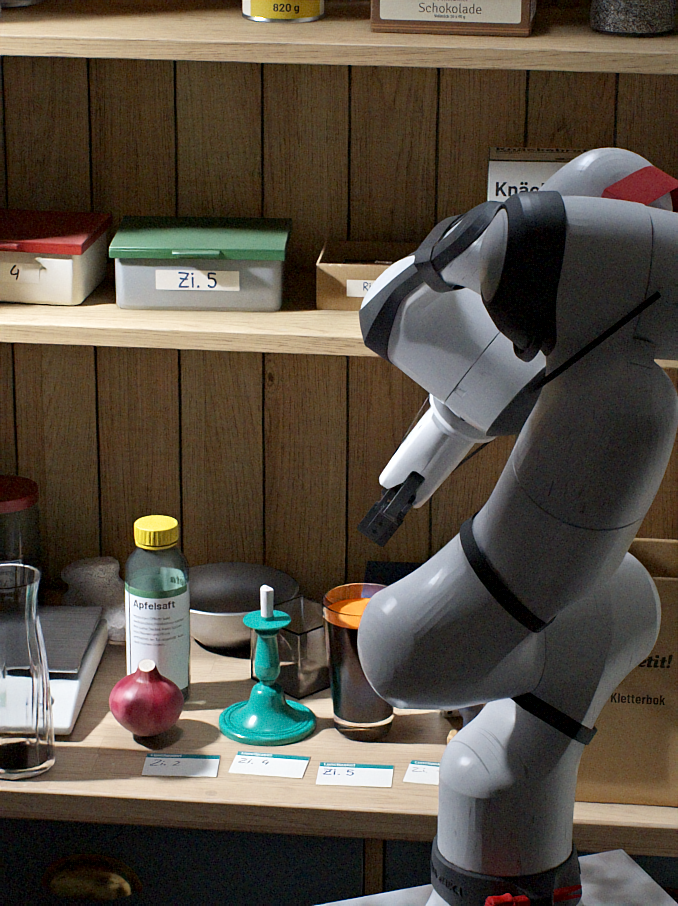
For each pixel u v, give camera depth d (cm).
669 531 296.6
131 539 304.2
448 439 240.2
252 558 303.3
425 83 282.8
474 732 211.7
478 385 224.5
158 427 299.2
